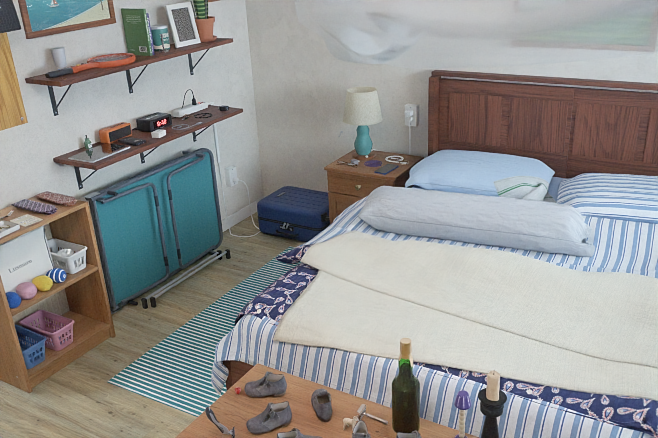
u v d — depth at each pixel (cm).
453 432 192.4
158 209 360.0
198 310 350.9
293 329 229.3
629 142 331.1
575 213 259.2
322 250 267.3
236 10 416.6
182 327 335.2
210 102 400.9
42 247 299.5
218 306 352.3
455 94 368.4
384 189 287.4
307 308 238.8
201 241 405.6
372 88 386.6
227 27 412.0
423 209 276.3
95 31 328.7
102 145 332.2
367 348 216.7
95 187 344.9
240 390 213.3
